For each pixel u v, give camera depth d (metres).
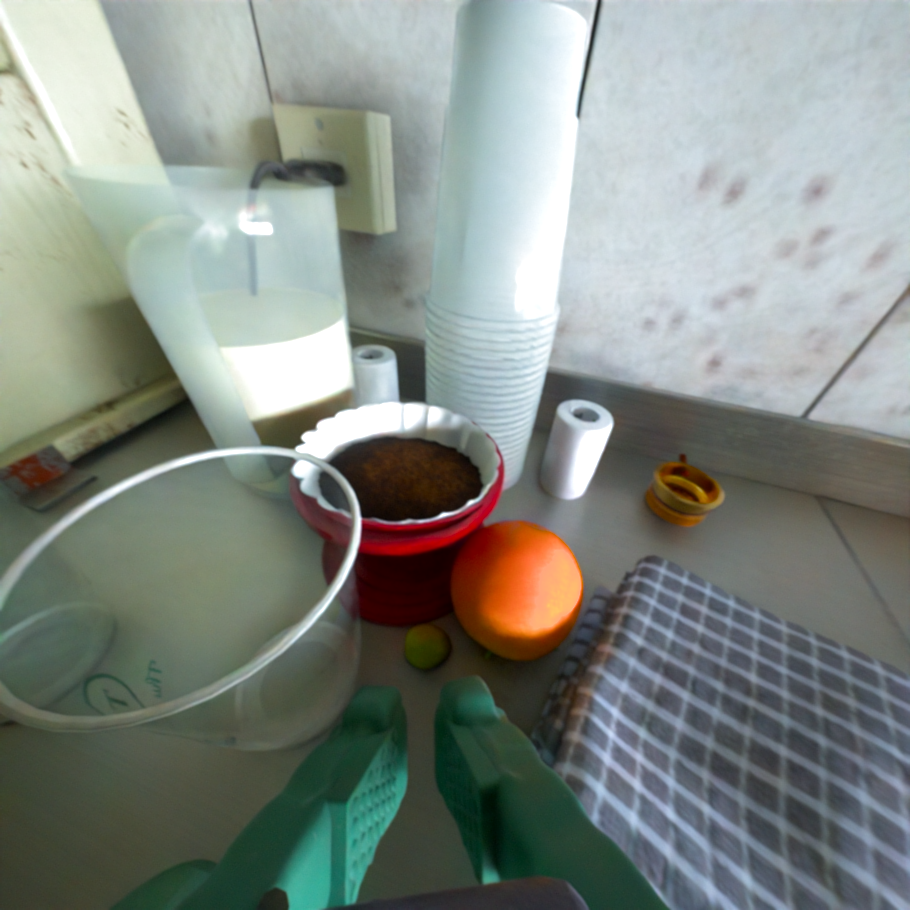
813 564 0.276
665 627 0.166
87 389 0.299
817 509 0.324
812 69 0.199
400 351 0.376
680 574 0.188
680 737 0.134
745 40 0.199
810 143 0.215
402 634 0.213
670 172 0.241
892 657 0.225
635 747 0.129
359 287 0.361
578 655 0.189
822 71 0.198
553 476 0.298
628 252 0.276
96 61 0.256
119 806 0.151
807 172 0.223
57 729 0.073
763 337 0.283
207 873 0.118
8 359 0.253
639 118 0.230
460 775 0.092
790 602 0.249
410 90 0.256
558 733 0.134
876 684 0.146
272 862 0.065
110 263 0.293
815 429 0.300
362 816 0.082
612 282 0.291
